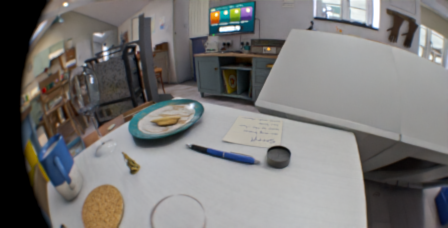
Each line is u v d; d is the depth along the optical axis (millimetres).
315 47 446
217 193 172
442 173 275
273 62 1490
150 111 335
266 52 1456
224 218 141
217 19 1771
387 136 270
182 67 2797
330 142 279
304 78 400
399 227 445
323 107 348
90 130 1040
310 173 209
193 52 2586
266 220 143
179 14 2272
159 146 240
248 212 151
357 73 365
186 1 2285
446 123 213
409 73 316
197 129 303
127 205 118
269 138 286
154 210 128
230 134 290
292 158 239
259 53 1487
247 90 2045
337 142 279
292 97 383
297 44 472
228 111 386
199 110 345
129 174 166
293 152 253
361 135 313
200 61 1800
